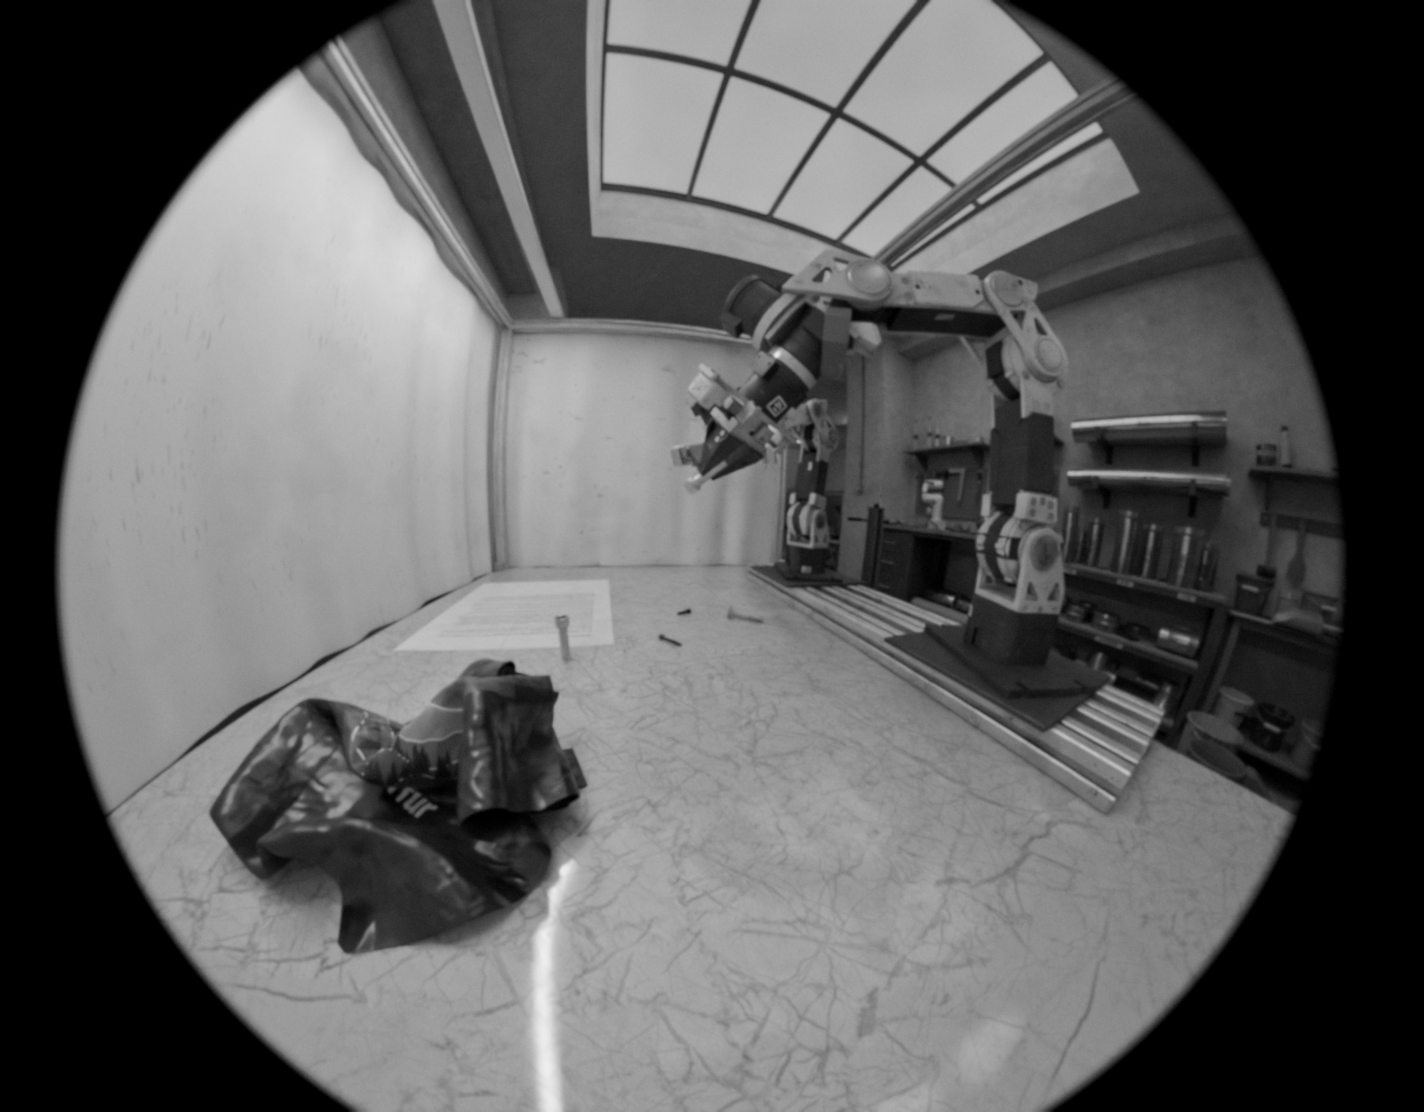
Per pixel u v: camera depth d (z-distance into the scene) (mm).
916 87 522
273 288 127
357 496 347
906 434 2838
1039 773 165
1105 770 117
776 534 1052
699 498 1016
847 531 3422
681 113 907
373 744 143
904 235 386
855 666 379
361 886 77
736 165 1280
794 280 225
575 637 444
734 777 209
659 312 2545
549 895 112
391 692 250
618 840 152
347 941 52
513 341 784
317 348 218
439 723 149
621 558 995
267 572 195
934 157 906
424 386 476
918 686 316
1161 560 927
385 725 158
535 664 356
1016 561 239
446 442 576
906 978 69
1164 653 736
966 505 2347
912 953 79
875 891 115
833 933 97
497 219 1060
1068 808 126
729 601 658
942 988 60
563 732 245
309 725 133
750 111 879
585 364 848
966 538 1899
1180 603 812
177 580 94
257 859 54
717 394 252
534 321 752
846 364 3346
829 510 9241
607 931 99
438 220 312
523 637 428
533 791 147
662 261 1834
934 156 899
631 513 979
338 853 76
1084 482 1213
